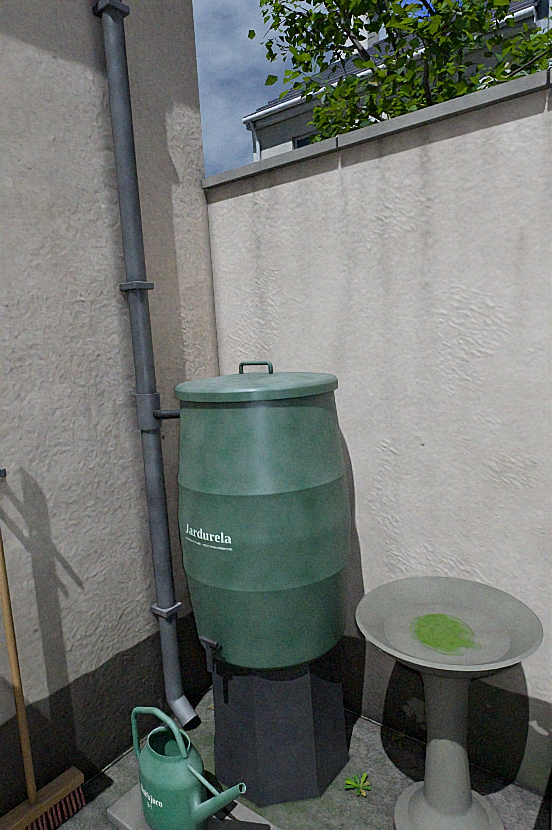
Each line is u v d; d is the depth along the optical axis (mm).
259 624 1545
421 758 1810
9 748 1590
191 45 2033
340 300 1833
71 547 1723
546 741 1625
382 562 1883
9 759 1591
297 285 1930
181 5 1987
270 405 1480
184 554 1681
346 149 1739
